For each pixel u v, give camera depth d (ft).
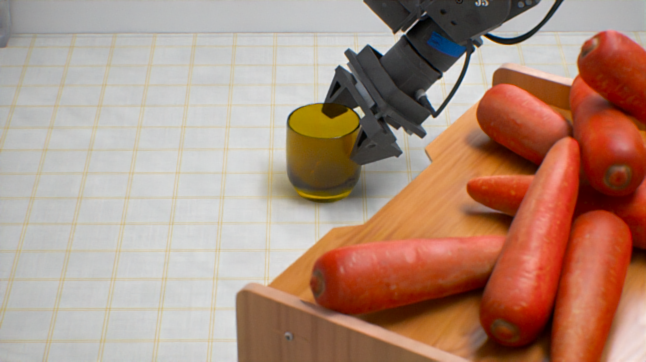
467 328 3.188
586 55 3.414
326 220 5.677
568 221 3.243
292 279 3.327
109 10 6.814
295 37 6.834
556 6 5.314
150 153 6.054
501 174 3.662
